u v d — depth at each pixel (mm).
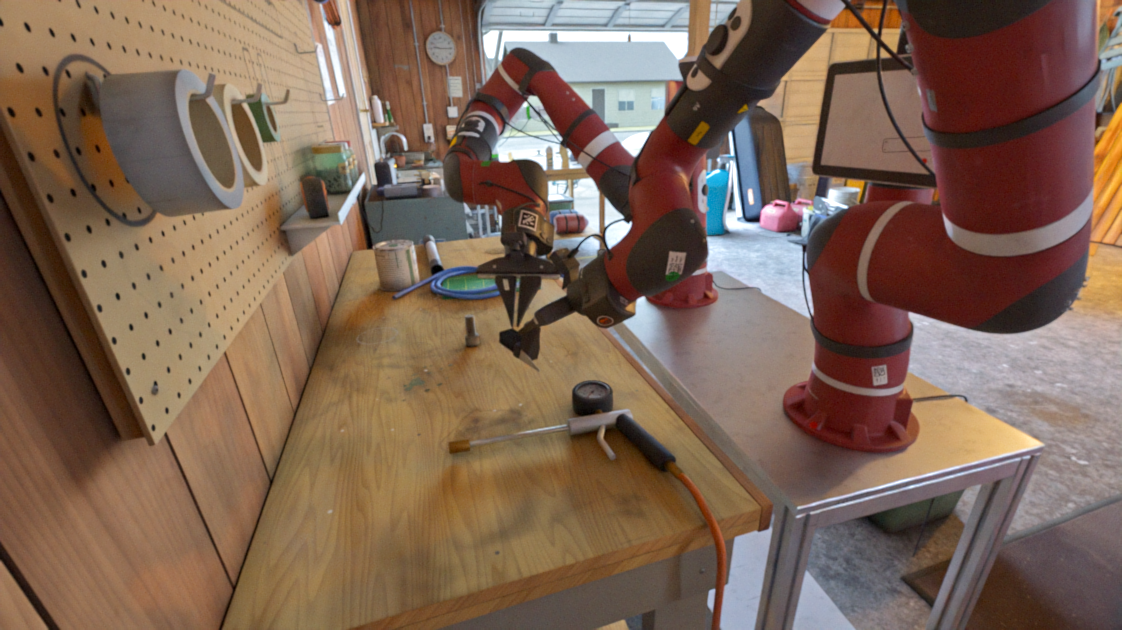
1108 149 4740
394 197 2395
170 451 453
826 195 6464
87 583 331
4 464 284
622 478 665
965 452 761
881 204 638
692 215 627
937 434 803
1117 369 2594
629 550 564
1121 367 2612
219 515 525
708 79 565
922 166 586
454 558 555
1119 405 2300
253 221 697
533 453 719
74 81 356
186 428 487
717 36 539
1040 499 1787
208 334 505
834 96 731
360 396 879
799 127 6622
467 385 903
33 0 328
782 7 485
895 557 1582
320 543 580
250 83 786
